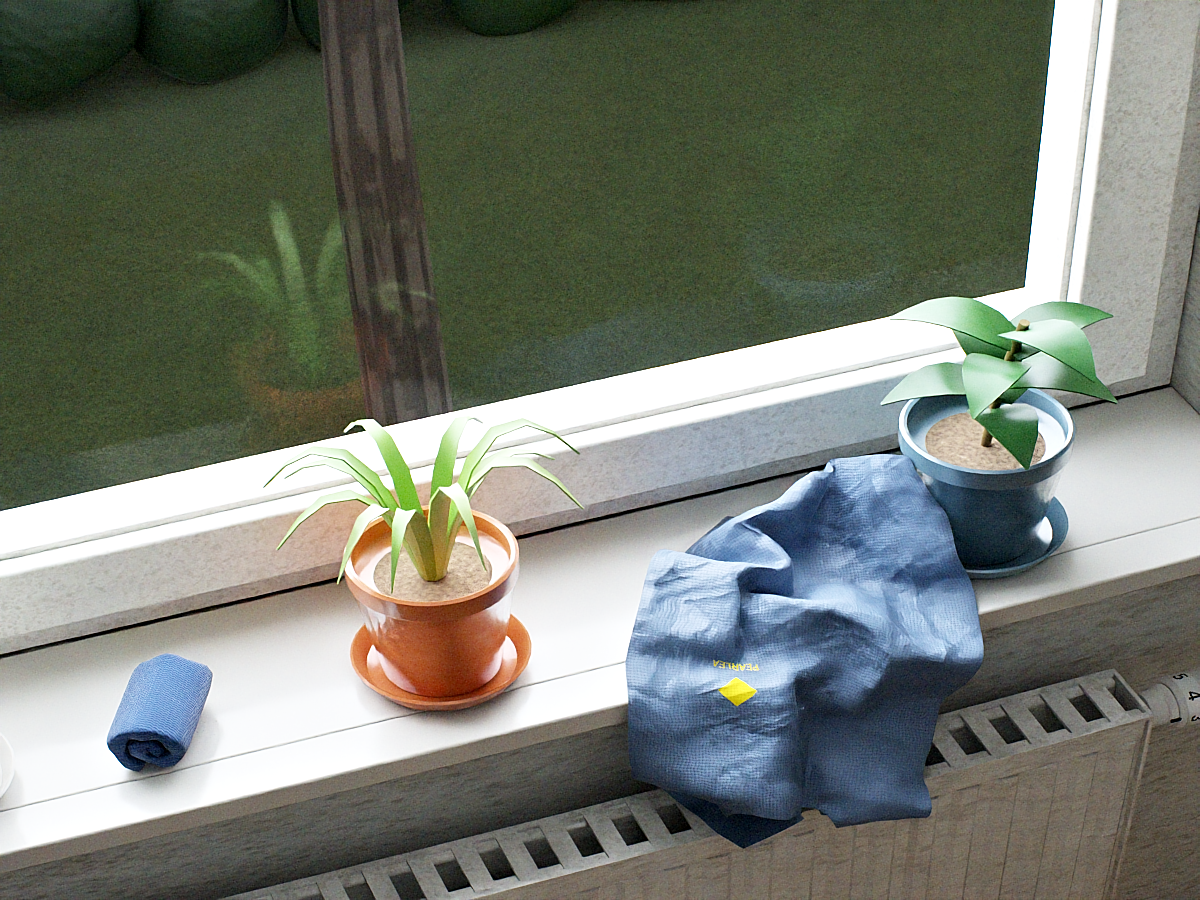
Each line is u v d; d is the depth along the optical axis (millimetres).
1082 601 2014
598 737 1999
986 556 2004
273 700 1918
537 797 2025
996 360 1898
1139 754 2110
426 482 1955
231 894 1982
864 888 2111
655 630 1930
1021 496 1946
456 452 1838
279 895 1936
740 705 1917
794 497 1981
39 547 1895
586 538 2058
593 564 2033
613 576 2022
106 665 1950
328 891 1939
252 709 1910
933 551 1975
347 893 1956
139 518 1917
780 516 1982
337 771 1859
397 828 1994
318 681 1933
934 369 1926
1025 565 1993
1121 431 2153
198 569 1937
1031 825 2123
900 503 1987
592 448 1989
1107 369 2127
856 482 2014
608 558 2038
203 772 1859
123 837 1827
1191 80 1936
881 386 2050
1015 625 2080
